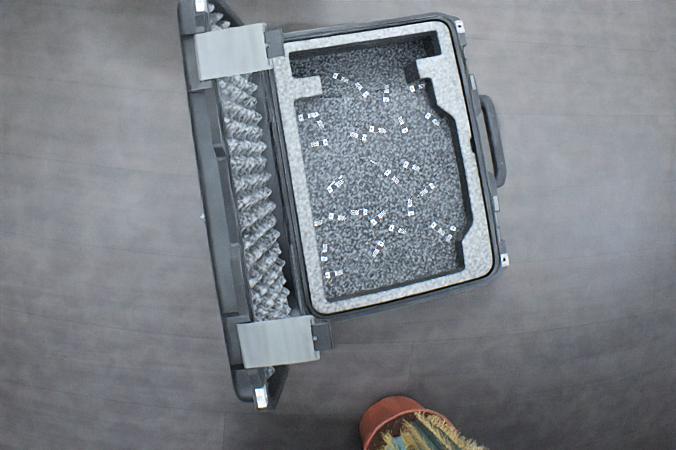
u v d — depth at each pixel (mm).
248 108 880
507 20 1146
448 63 1007
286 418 892
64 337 912
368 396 911
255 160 796
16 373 880
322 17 1123
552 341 951
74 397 877
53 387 879
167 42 1090
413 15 1025
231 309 557
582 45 1140
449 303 972
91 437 854
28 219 973
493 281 987
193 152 1033
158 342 924
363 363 932
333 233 942
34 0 1096
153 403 886
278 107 984
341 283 916
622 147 1078
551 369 933
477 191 942
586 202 1040
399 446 733
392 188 970
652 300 978
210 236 583
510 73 1113
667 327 958
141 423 872
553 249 1010
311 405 902
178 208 1001
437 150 994
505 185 1045
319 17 1123
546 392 917
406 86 1026
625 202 1043
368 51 1086
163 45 1087
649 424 885
